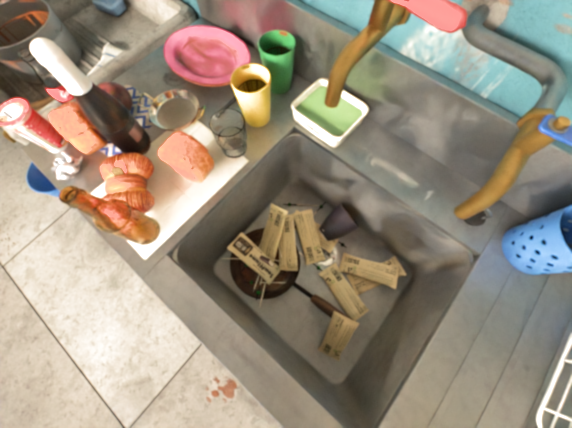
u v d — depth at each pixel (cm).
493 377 41.4
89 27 88.9
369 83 52.1
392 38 44.5
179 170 51.3
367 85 52.8
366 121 59.5
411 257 69.2
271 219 69.8
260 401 40.9
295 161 71.1
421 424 39.4
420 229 55.7
